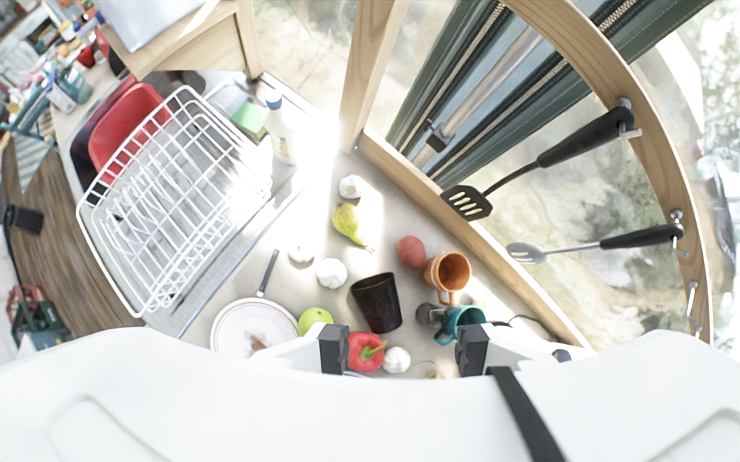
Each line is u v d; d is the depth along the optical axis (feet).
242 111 1.662
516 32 0.704
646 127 0.395
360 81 1.078
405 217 1.814
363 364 1.325
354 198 1.773
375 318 1.405
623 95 0.405
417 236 1.800
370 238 1.731
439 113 1.365
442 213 1.715
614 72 0.384
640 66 6.205
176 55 1.039
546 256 1.107
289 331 1.462
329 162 1.790
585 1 0.403
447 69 1.083
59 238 3.079
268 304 1.459
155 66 0.910
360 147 1.761
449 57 1.025
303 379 0.165
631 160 4.972
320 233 1.674
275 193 1.672
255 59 1.628
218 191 1.530
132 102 1.802
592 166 6.522
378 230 1.755
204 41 1.138
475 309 1.533
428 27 6.836
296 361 0.254
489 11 0.704
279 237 1.616
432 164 1.808
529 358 0.198
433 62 1.105
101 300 3.194
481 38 0.825
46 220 2.993
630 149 4.529
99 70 1.537
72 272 3.066
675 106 5.548
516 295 1.858
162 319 1.312
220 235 1.466
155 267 1.397
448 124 1.217
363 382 0.165
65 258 3.057
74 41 1.686
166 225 1.477
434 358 1.622
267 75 1.829
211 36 1.152
